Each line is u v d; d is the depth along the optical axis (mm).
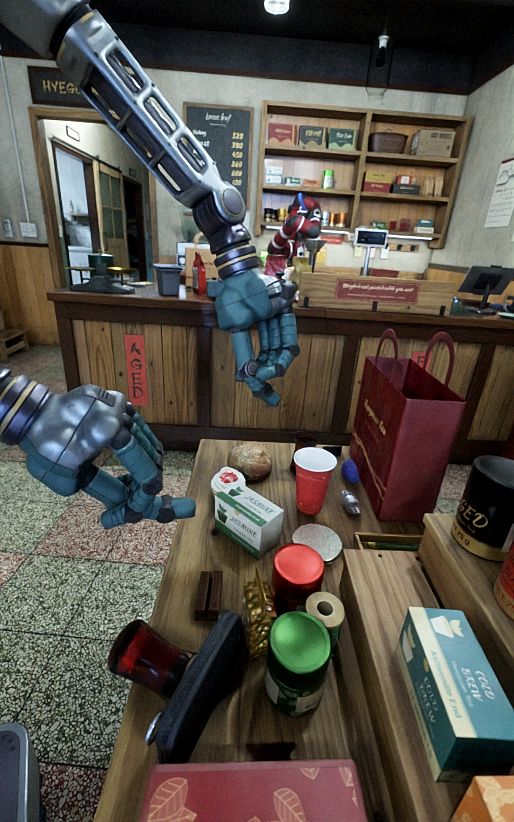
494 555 429
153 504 556
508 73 2698
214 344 1950
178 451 2219
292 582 466
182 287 2266
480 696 303
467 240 3110
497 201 2738
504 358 2001
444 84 3185
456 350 1983
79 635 1177
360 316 1861
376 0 2521
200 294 2038
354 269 3763
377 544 621
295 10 2689
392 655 396
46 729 951
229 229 654
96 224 5456
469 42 2941
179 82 3161
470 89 3160
